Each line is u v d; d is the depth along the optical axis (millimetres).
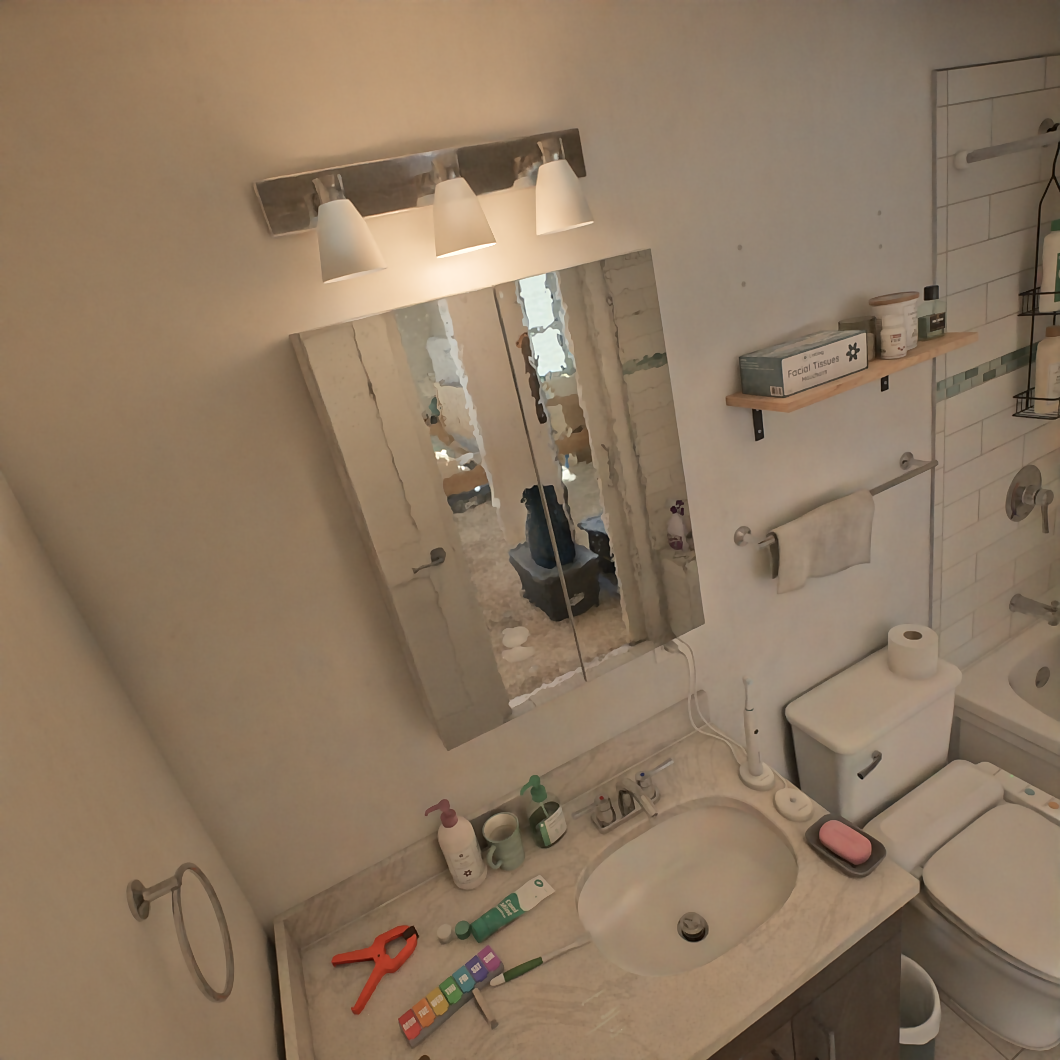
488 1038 976
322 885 1196
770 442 1388
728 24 1096
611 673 1364
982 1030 1512
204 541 955
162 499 916
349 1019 1050
